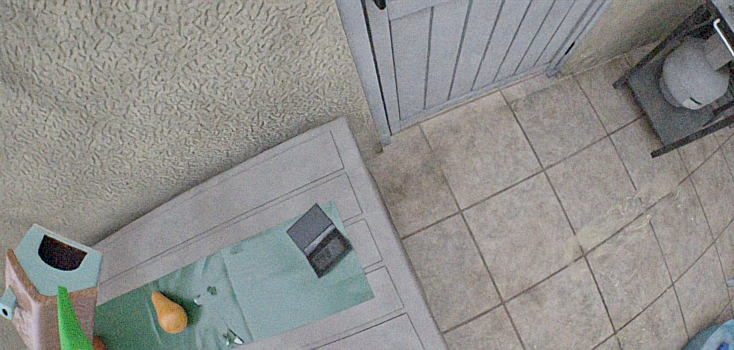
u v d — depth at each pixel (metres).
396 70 0.770
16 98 0.177
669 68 1.087
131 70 0.313
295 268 0.546
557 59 1.157
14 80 0.159
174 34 0.315
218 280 0.534
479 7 0.653
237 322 0.514
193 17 0.311
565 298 1.095
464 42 0.778
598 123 1.281
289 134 0.735
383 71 0.725
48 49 0.183
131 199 0.590
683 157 1.253
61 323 0.107
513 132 1.260
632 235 1.157
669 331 1.043
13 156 0.224
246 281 0.536
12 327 0.265
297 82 0.562
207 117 0.509
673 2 0.946
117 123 0.373
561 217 1.175
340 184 0.589
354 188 0.591
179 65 0.365
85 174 0.407
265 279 0.539
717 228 1.162
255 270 0.543
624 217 1.176
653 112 1.180
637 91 1.203
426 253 1.137
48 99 0.231
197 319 0.510
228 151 0.659
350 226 0.570
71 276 0.167
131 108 0.370
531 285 1.109
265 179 0.589
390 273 0.553
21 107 0.194
